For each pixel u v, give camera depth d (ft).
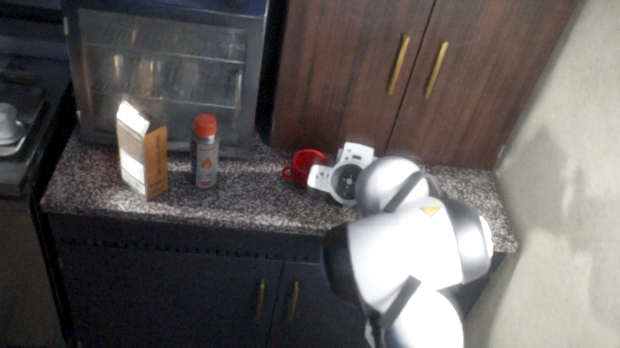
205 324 5.604
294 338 5.820
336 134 5.044
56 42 5.207
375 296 2.305
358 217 3.039
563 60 4.480
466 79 4.675
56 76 5.151
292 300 5.161
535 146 4.775
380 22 4.304
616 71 3.817
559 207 4.328
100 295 5.233
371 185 2.516
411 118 4.940
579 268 4.003
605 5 4.012
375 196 2.502
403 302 2.267
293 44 4.416
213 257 4.890
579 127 4.175
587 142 4.059
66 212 4.375
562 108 4.425
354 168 3.460
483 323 5.403
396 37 4.394
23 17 5.395
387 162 2.542
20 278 5.075
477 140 5.128
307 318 5.572
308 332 5.747
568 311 4.081
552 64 4.637
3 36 5.151
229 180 4.805
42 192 4.691
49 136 4.726
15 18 5.400
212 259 4.909
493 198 5.178
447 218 2.274
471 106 4.865
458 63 4.568
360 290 2.294
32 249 4.807
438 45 4.451
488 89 4.748
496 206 5.104
